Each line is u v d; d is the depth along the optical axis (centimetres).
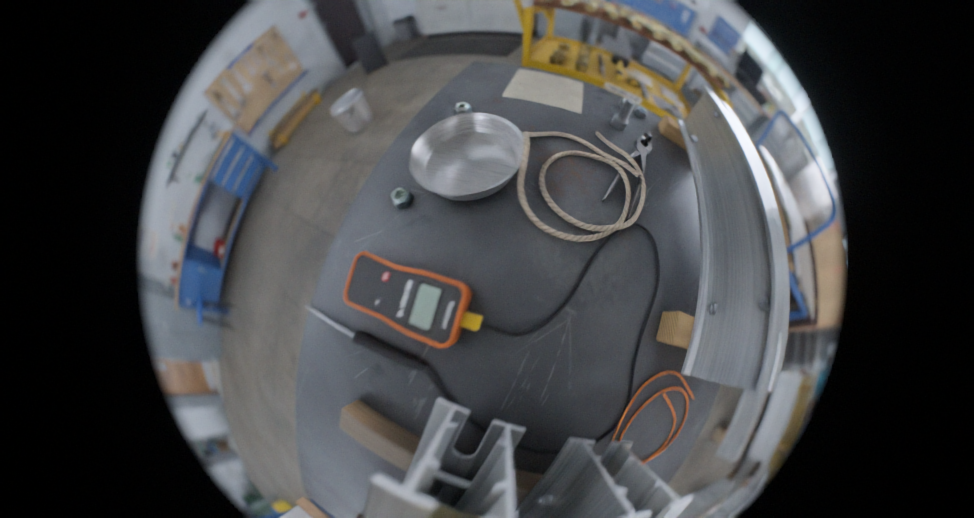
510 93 30.8
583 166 25.8
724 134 12.4
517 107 29.6
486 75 33.5
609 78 53.2
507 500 5.7
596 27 90.6
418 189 26.1
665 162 25.9
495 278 22.6
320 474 14.1
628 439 16.1
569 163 26.0
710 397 15.1
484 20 129.3
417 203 25.5
